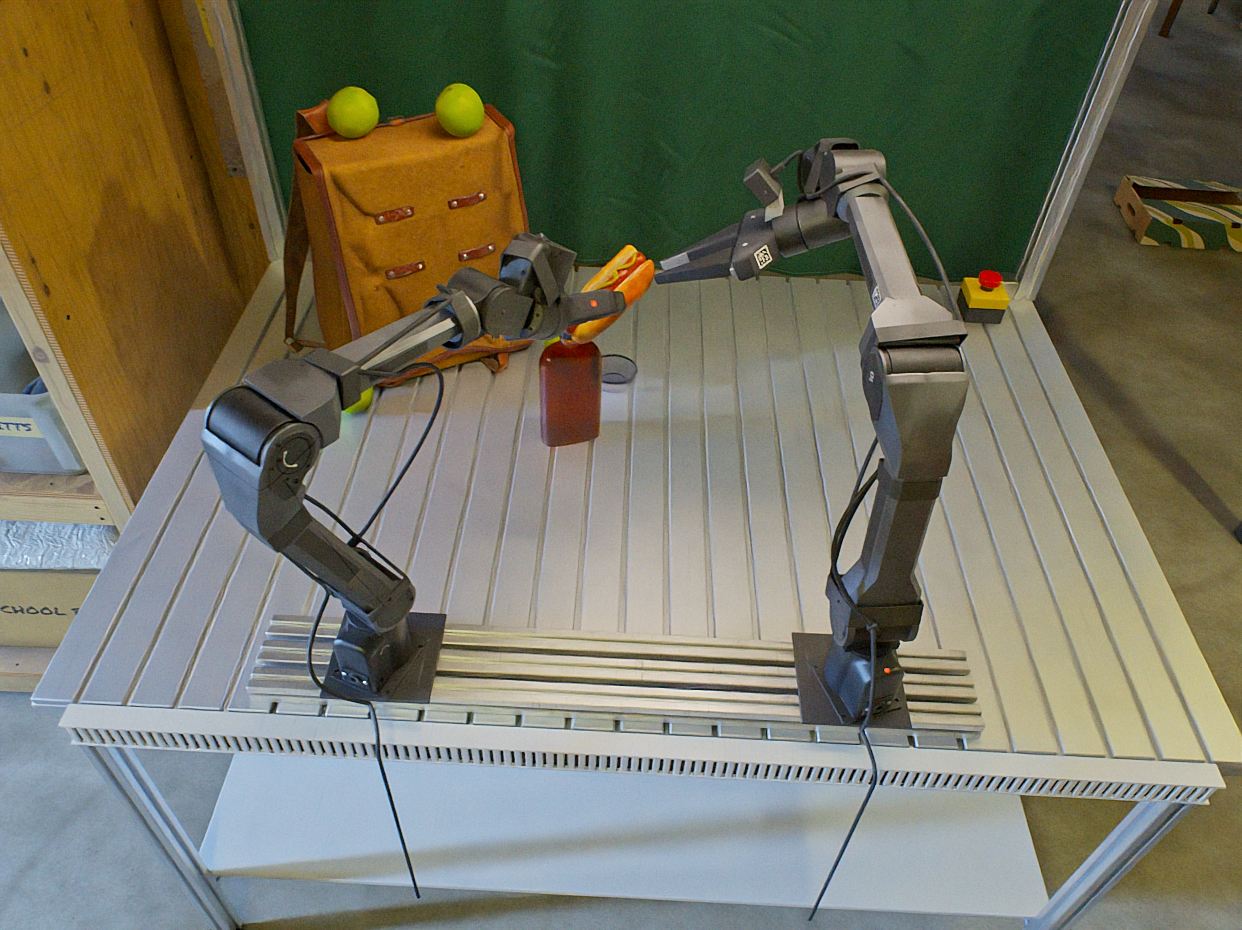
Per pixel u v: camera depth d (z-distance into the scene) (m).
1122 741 1.125
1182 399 2.927
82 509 1.610
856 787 1.719
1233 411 2.894
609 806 1.677
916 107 1.587
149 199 1.597
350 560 0.952
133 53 1.524
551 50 1.561
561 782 1.706
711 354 1.635
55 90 1.323
